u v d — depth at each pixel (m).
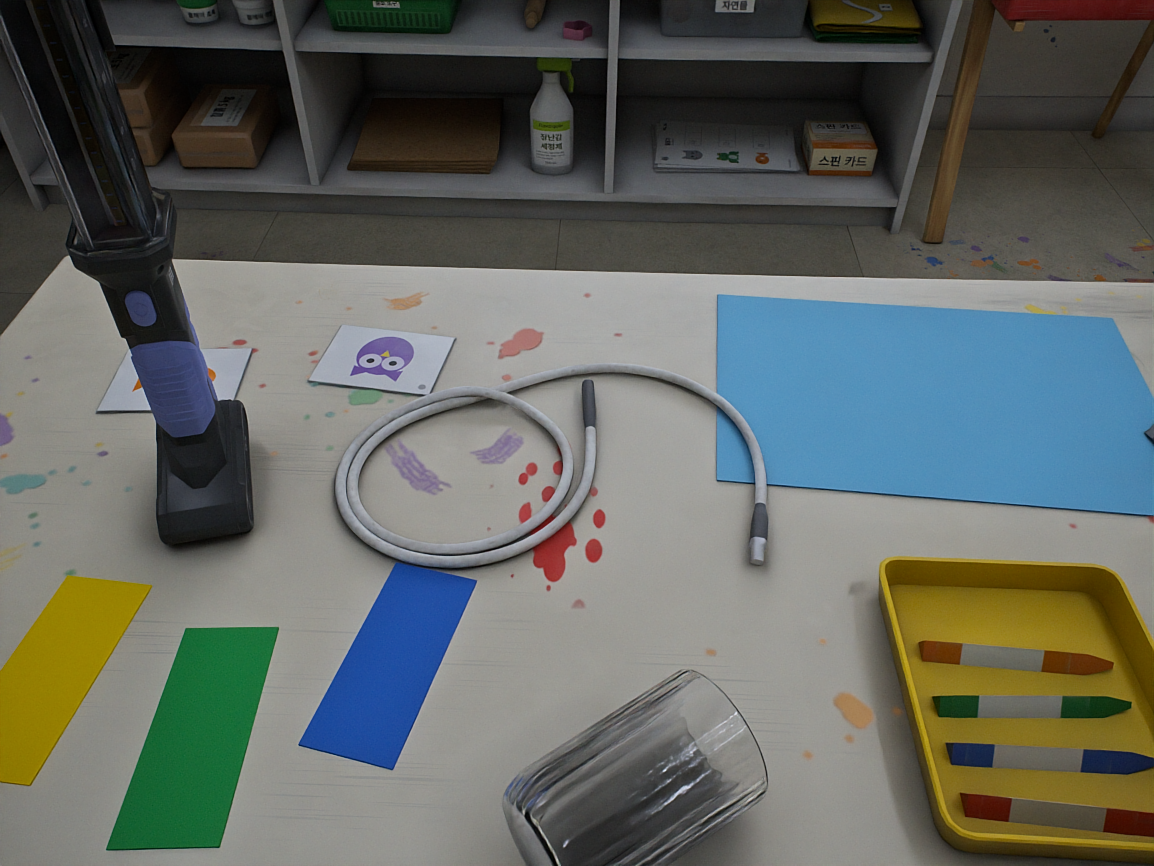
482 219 2.030
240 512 0.561
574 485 0.607
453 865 0.432
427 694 0.495
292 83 1.830
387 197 2.013
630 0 1.960
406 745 0.474
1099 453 0.628
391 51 1.794
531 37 1.813
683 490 0.604
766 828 0.445
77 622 0.527
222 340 0.717
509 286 0.772
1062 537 0.577
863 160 1.984
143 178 0.479
